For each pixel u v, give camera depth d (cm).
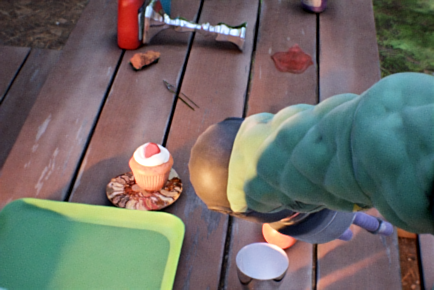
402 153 41.5
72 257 136.1
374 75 186.5
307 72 186.3
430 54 348.9
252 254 129.4
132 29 188.4
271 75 184.7
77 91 177.0
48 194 149.2
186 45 194.3
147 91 177.8
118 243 139.3
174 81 181.3
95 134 164.6
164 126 167.5
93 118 169.0
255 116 61.8
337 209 52.0
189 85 180.2
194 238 141.3
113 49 191.8
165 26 192.4
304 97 177.9
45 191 149.9
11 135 218.3
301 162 51.4
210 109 173.0
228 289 131.9
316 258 140.0
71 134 164.3
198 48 193.3
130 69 184.9
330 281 134.0
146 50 191.9
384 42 355.2
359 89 181.4
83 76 181.9
